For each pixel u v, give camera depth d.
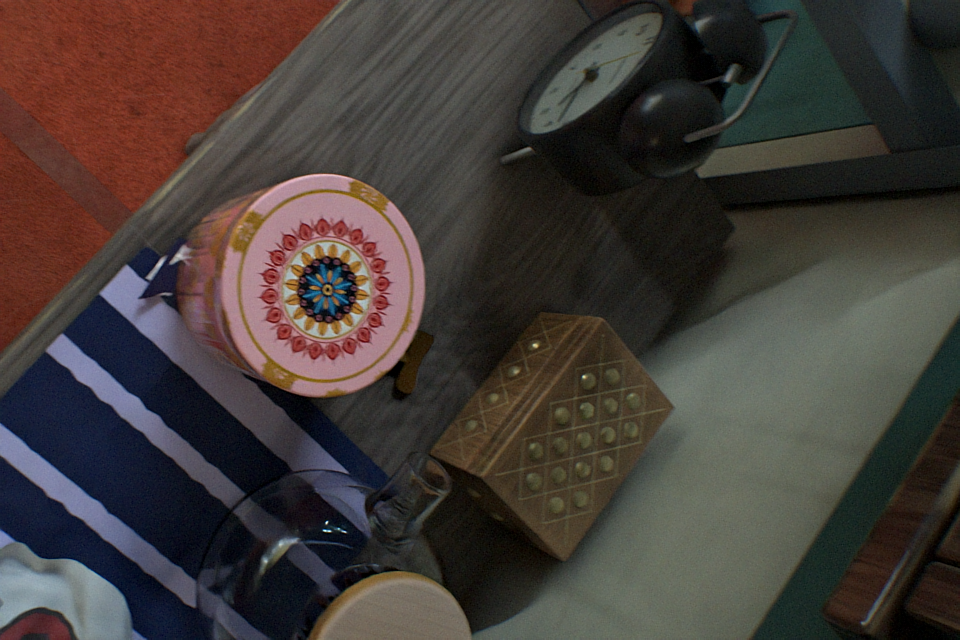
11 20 1.117
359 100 0.470
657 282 0.564
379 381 0.488
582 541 0.508
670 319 0.601
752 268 0.576
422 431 0.501
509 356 0.514
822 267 0.527
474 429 0.484
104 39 1.165
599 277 0.544
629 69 0.421
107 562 0.432
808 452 0.438
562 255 0.532
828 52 0.704
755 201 0.610
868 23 0.451
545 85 0.492
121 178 1.187
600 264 0.544
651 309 0.563
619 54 0.440
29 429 0.413
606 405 0.475
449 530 0.514
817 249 0.542
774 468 0.446
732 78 0.383
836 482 0.414
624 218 0.549
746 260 0.586
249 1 1.240
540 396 0.460
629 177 0.431
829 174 0.542
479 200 0.505
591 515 0.479
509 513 0.470
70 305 0.417
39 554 0.419
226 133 0.442
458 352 0.507
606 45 0.460
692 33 0.414
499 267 0.514
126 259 0.426
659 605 0.437
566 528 0.472
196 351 0.443
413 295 0.384
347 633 0.345
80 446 0.423
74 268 1.171
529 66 0.512
